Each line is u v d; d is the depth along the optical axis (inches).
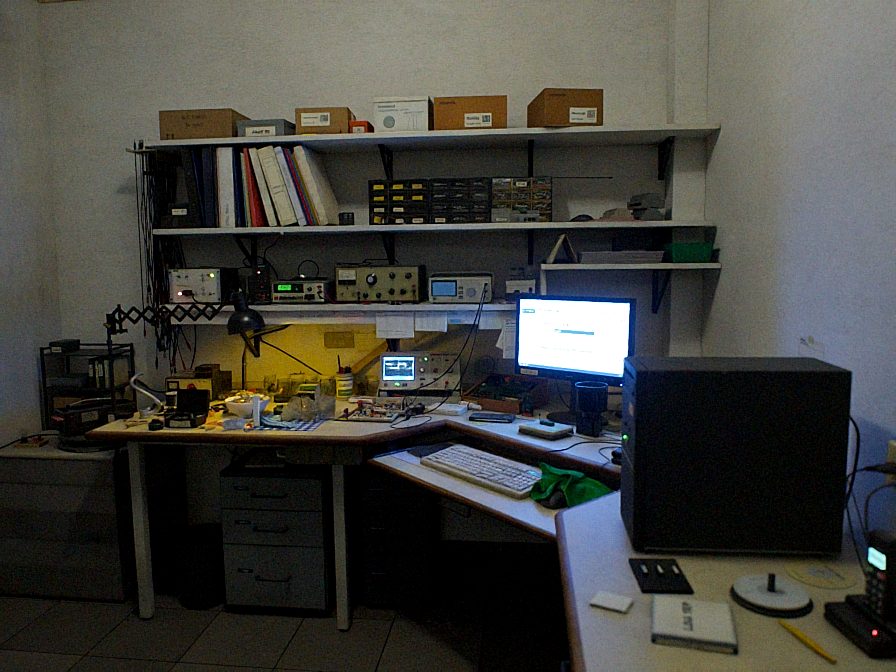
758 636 41.58
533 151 113.12
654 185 111.62
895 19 50.72
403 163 115.63
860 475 56.43
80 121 120.99
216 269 109.23
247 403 99.64
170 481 119.80
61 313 125.28
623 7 109.19
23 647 93.01
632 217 105.38
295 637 95.62
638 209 108.05
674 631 41.57
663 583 47.97
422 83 113.88
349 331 119.72
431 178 115.40
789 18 71.34
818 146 64.58
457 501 76.93
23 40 115.14
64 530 104.92
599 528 58.68
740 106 87.97
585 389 87.23
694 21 102.77
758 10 80.81
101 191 121.94
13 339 113.42
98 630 97.48
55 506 104.72
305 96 116.21
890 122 51.65
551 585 110.19
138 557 99.04
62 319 125.39
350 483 113.16
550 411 103.10
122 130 120.32
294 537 98.91
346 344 120.01
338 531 95.23
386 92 114.68
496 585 110.42
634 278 113.55
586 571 50.69
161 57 118.18
